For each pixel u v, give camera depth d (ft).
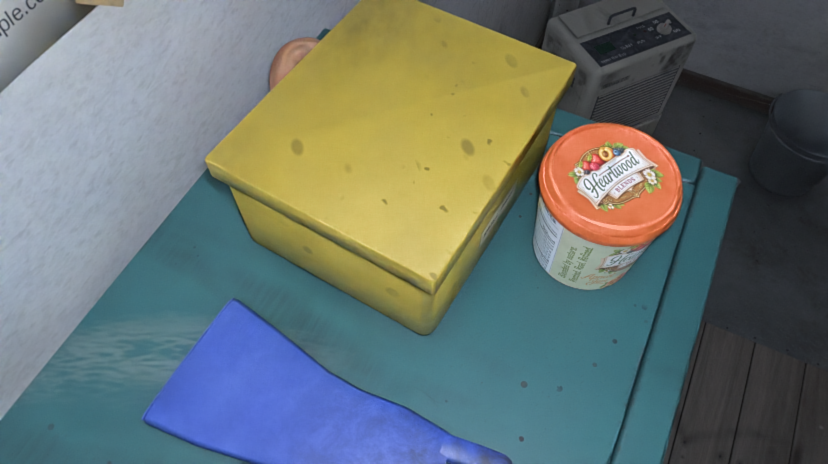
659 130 7.139
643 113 6.014
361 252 1.515
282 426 1.619
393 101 1.714
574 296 1.860
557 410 1.681
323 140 1.640
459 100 1.717
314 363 1.717
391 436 1.608
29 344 1.769
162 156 1.998
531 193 2.055
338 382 1.688
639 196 1.602
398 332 1.797
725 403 5.494
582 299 1.855
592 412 1.679
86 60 1.578
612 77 5.264
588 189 1.612
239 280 1.881
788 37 6.534
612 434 1.648
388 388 1.710
